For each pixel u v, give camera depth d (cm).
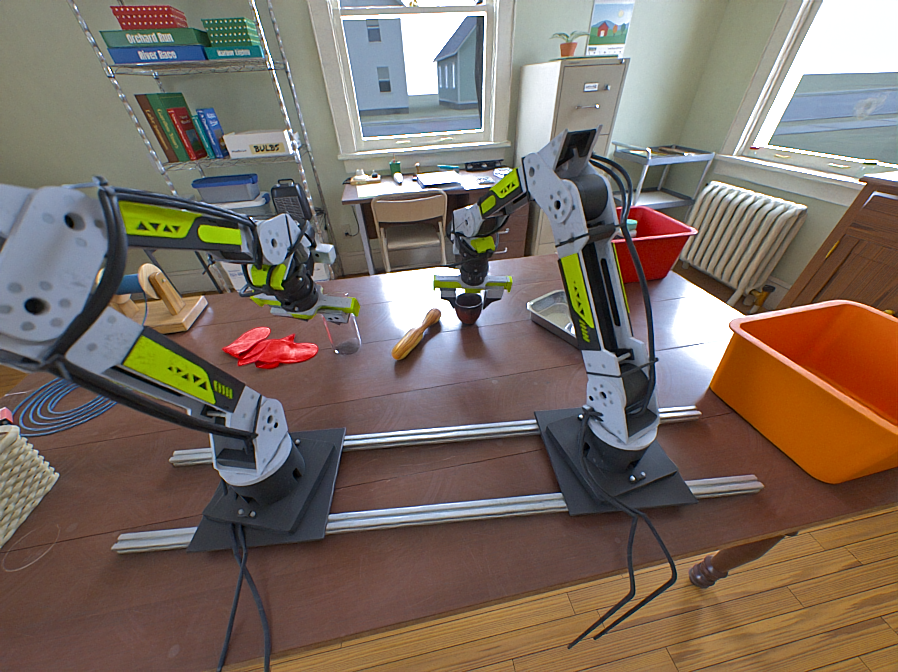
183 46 151.9
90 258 23.2
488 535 46.1
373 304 96.0
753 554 80.5
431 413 63.5
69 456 59.3
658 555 43.3
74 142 198.5
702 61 231.5
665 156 229.1
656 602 99.0
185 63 152.8
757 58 202.1
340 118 213.1
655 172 276.3
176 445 60.2
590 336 43.2
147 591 42.6
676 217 276.6
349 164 230.5
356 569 43.5
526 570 42.6
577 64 168.3
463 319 83.1
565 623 96.1
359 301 97.7
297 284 49.7
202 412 39.5
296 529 45.3
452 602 40.3
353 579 42.6
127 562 45.3
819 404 47.0
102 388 24.0
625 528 46.0
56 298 21.5
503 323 85.9
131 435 62.4
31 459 51.9
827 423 46.6
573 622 96.2
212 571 44.0
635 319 84.7
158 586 43.0
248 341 84.0
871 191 130.2
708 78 233.3
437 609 39.9
